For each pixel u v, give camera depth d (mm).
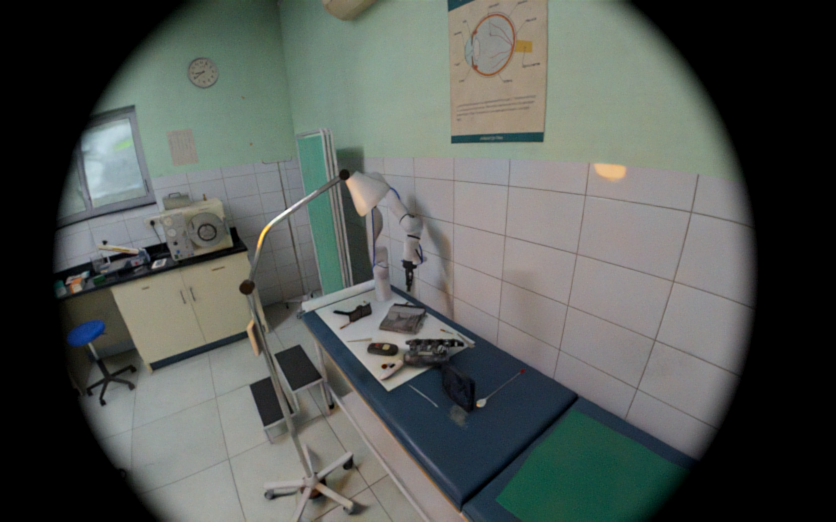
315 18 2014
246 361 2453
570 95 874
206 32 2254
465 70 1155
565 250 1042
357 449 1681
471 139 1236
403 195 1743
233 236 2838
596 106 824
